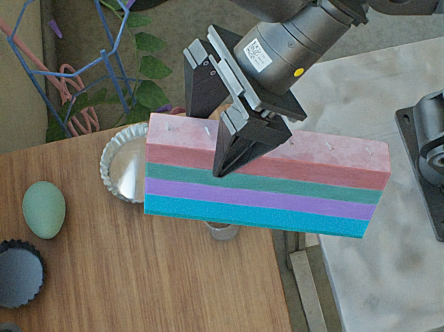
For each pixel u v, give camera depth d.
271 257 0.993
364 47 1.971
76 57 2.062
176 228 1.023
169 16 2.076
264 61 0.654
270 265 0.989
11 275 1.024
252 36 0.661
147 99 1.282
